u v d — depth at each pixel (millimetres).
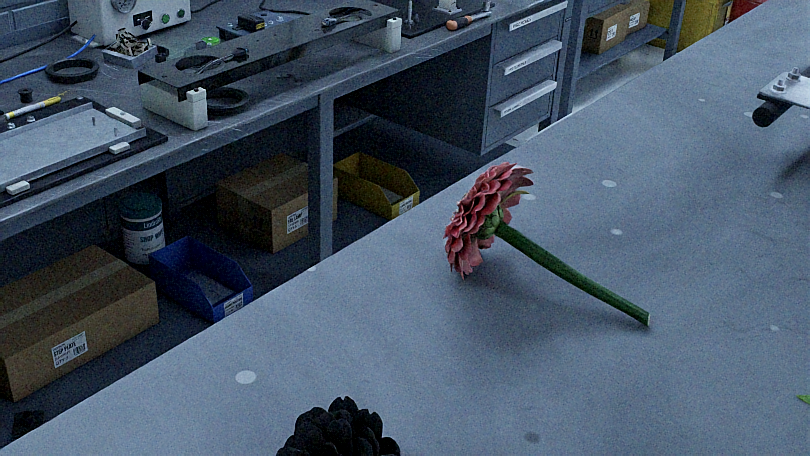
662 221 756
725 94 994
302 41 2328
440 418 548
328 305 638
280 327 615
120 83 2320
